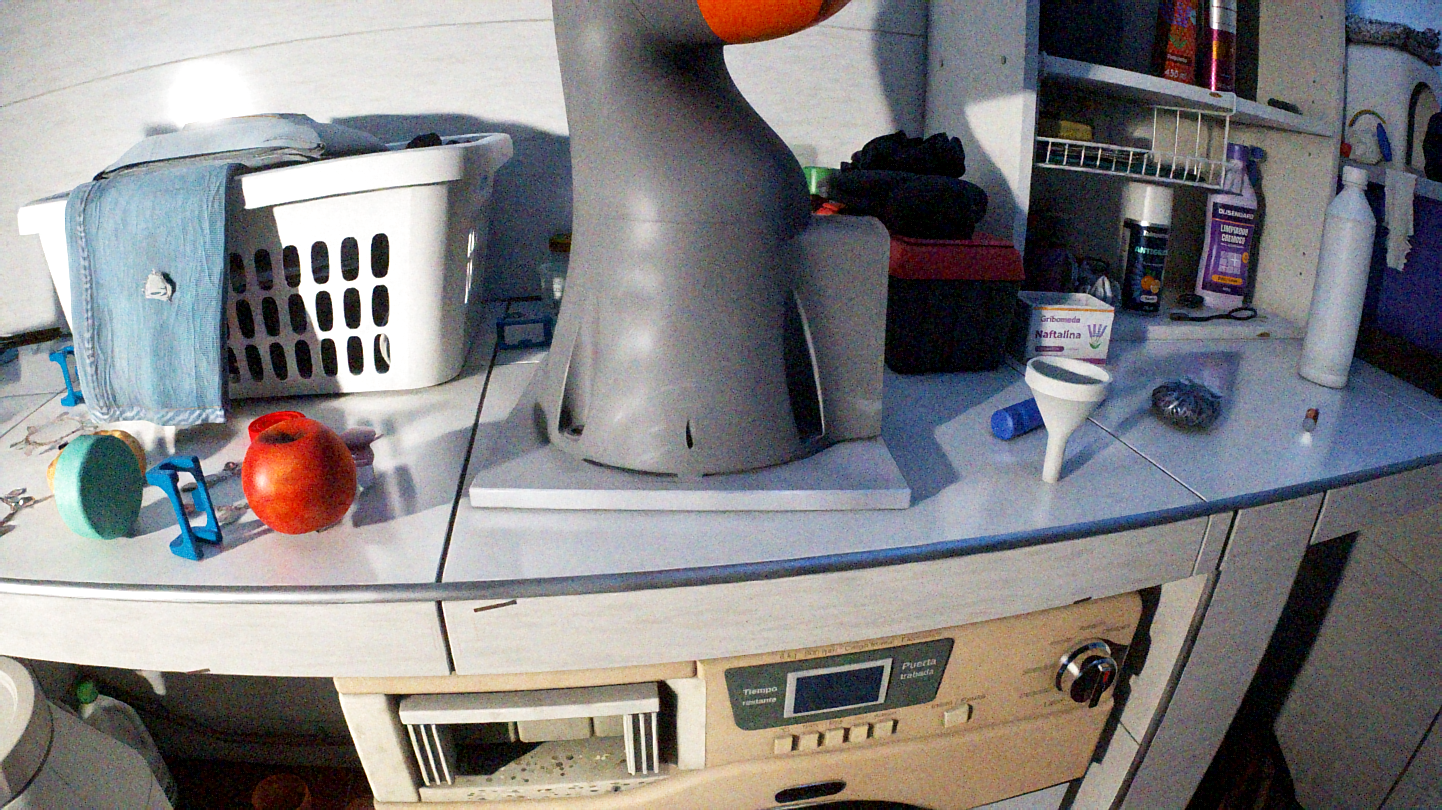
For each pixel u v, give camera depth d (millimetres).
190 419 553
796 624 450
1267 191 1000
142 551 408
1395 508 561
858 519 485
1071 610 532
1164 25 811
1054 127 821
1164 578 504
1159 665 579
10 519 420
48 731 610
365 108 869
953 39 884
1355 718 1043
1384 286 831
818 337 538
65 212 500
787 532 470
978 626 518
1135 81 767
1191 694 572
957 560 456
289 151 633
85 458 385
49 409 621
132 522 428
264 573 402
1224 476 535
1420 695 892
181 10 764
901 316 720
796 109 968
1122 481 530
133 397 546
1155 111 950
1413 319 780
